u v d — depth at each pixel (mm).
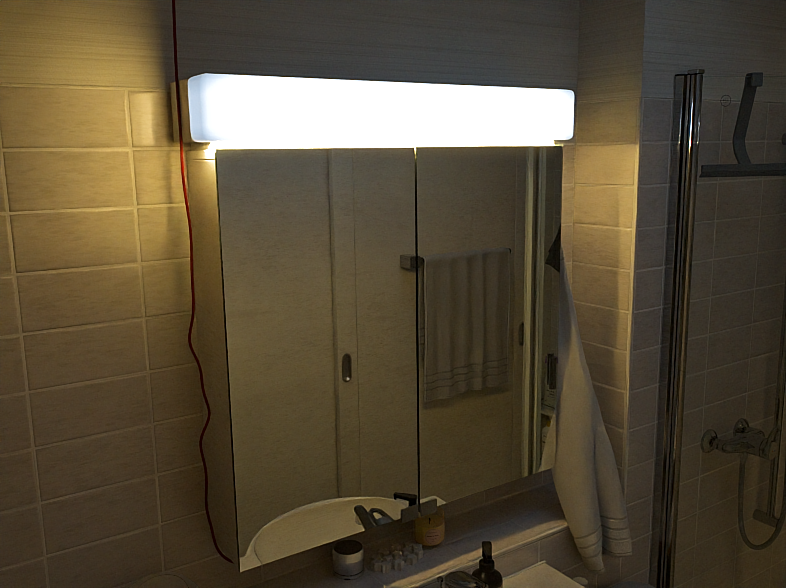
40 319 1252
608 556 1879
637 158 1729
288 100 1262
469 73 1670
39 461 1283
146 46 1284
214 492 1427
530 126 1569
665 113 1756
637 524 1927
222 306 1276
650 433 1902
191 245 1321
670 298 1835
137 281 1331
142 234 1324
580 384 1743
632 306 1791
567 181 1883
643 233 1775
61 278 1261
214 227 1265
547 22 1774
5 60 1172
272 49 1409
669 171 1795
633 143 1735
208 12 1334
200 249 1336
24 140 1201
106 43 1249
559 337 1756
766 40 1936
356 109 1336
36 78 1199
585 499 1735
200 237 1329
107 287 1304
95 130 1257
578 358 1741
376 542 1710
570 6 1807
